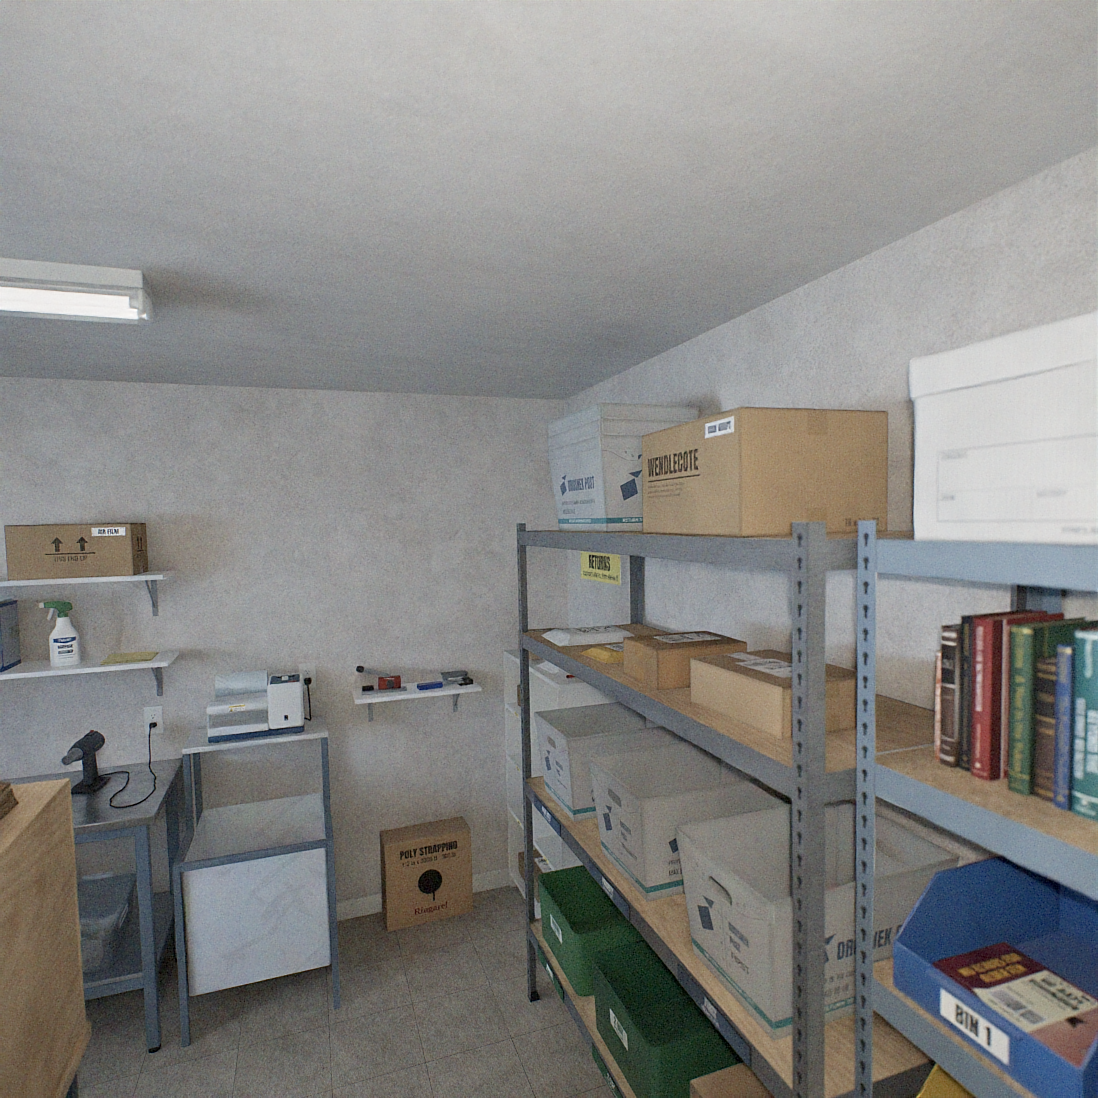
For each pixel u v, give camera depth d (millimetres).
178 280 1655
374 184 1206
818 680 1091
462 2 787
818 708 1094
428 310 1932
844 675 1351
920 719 1387
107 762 2833
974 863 1116
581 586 3317
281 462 3004
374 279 1677
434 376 2812
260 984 2740
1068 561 784
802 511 1375
